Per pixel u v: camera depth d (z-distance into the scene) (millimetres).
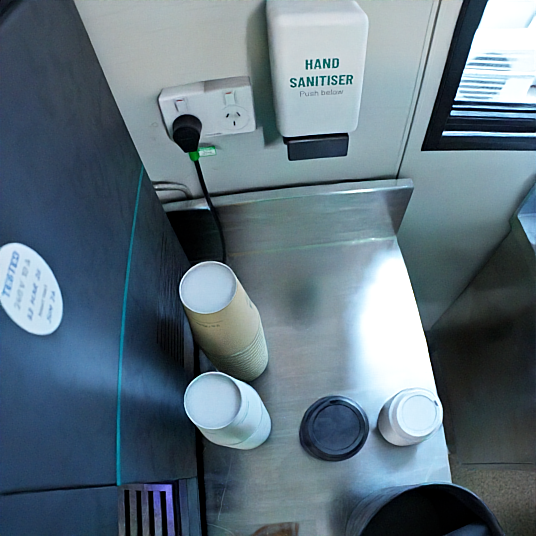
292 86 351
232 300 369
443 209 693
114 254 327
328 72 338
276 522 468
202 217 602
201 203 584
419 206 682
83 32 266
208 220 610
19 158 188
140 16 336
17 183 186
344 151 439
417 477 478
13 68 176
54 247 225
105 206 315
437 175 603
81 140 271
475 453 942
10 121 177
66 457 196
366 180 610
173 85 425
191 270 392
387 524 443
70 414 214
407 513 447
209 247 681
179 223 611
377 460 501
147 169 551
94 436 238
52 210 226
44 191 216
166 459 380
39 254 207
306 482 496
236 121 454
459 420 1069
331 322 623
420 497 457
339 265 677
